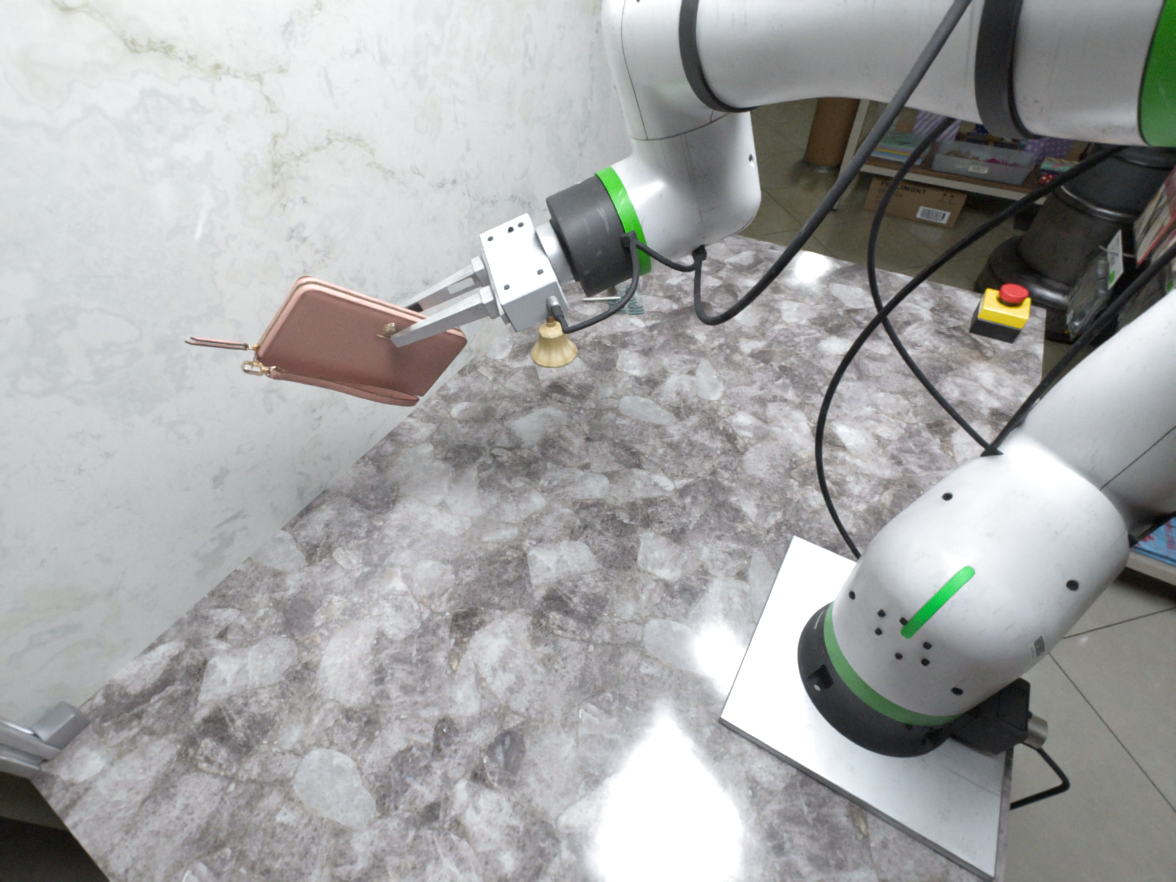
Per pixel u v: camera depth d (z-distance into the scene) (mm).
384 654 622
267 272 600
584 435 842
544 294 489
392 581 684
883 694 473
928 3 247
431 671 608
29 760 546
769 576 673
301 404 699
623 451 817
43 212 429
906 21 258
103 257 471
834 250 2556
